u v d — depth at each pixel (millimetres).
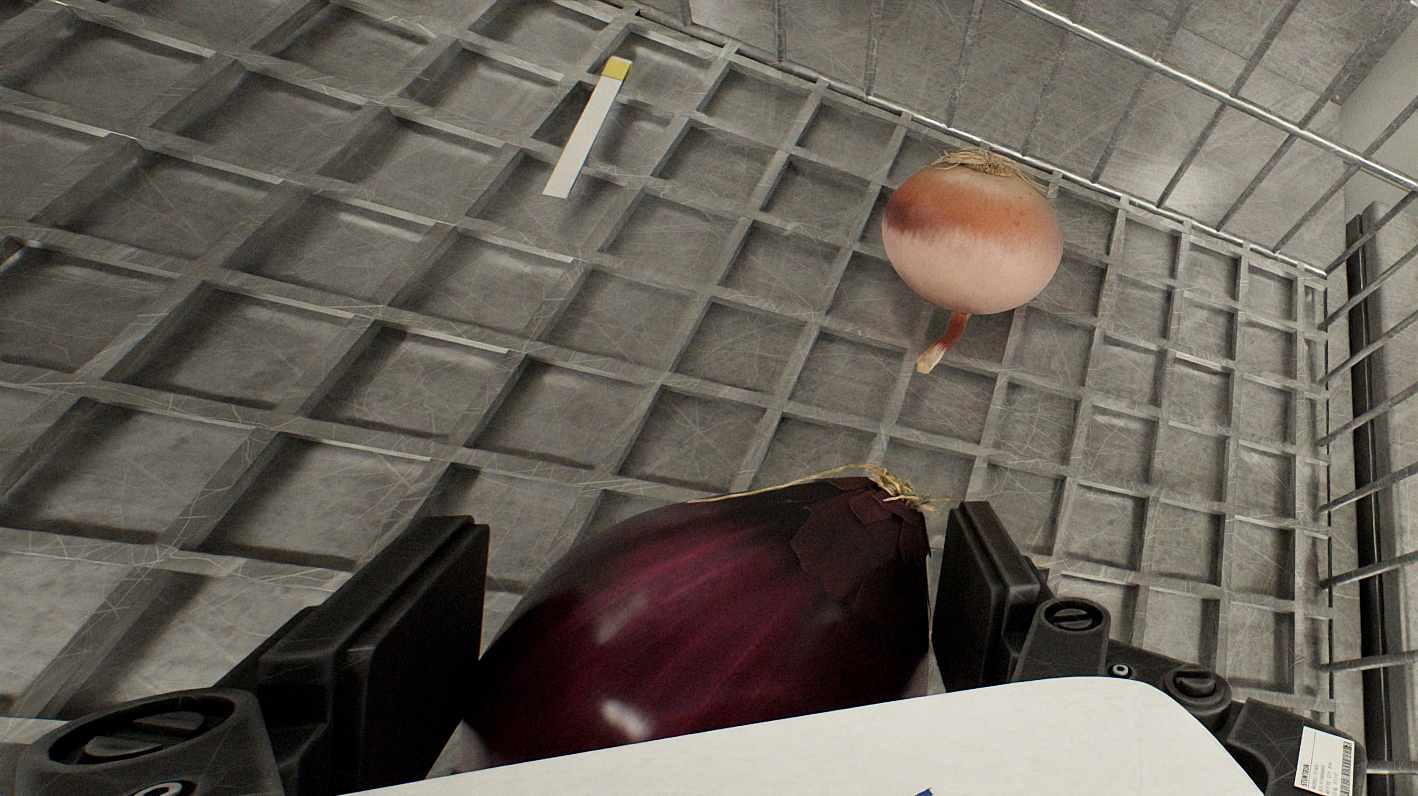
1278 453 378
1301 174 507
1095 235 395
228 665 191
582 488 238
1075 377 349
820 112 350
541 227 272
